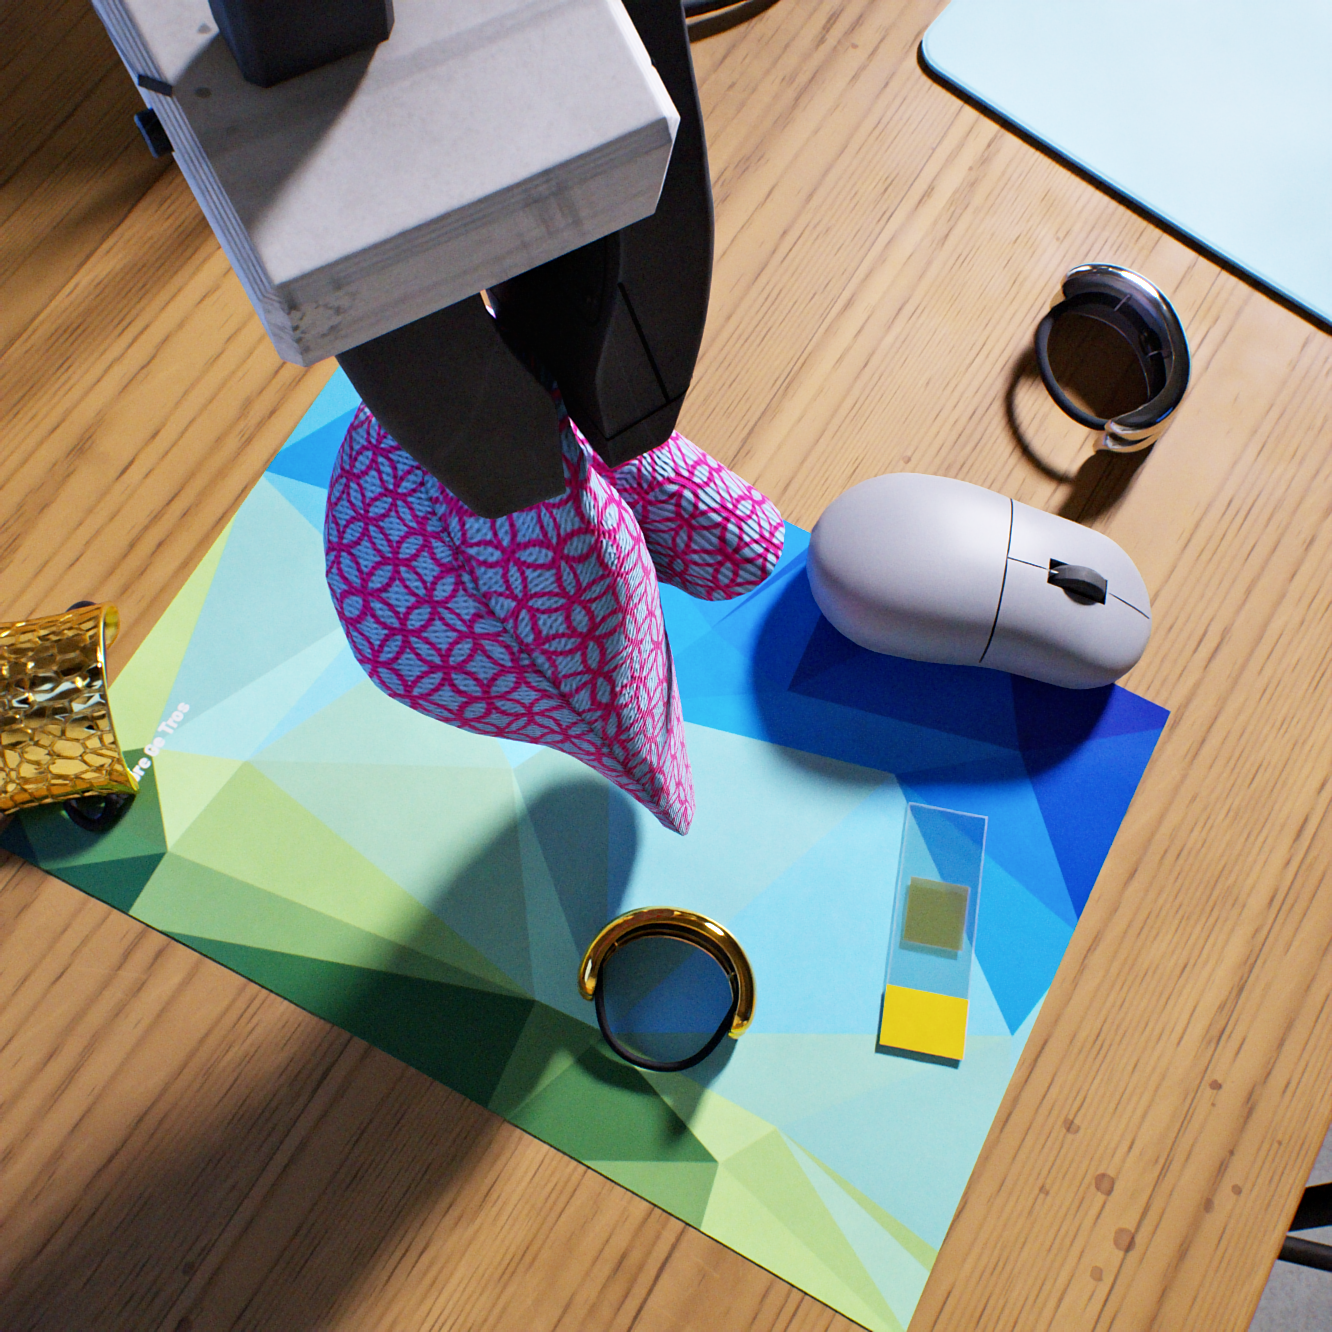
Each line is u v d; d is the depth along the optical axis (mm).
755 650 511
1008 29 596
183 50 120
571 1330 442
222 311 541
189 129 120
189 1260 442
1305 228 574
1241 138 586
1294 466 545
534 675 341
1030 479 538
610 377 275
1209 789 505
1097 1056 475
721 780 496
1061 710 511
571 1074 463
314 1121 456
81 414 525
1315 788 507
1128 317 546
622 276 259
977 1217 458
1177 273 569
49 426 523
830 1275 450
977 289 562
